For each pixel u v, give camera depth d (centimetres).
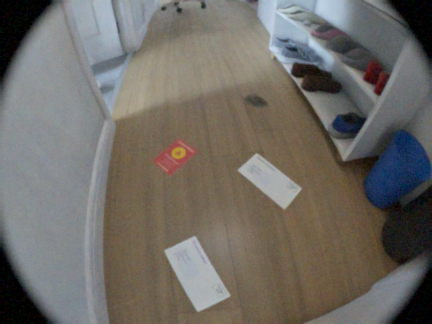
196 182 74.0
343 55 58.2
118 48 127.2
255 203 69.5
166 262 58.1
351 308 40.1
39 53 31.8
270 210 68.0
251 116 92.5
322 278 53.9
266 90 103.9
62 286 32.8
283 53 103.5
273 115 93.2
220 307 50.5
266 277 55.6
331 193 71.0
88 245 51.0
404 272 41.9
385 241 56.0
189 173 76.0
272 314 48.6
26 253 24.8
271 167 77.2
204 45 135.9
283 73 114.7
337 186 72.5
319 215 66.4
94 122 69.6
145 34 158.4
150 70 117.2
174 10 208.1
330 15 84.7
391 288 36.7
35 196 32.6
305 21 79.5
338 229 63.0
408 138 55.1
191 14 190.8
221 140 84.6
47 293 26.3
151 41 146.1
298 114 94.1
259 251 60.4
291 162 78.7
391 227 54.6
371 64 47.8
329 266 55.9
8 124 24.3
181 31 156.1
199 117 92.0
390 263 52.7
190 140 84.6
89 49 118.4
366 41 67.1
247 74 112.4
